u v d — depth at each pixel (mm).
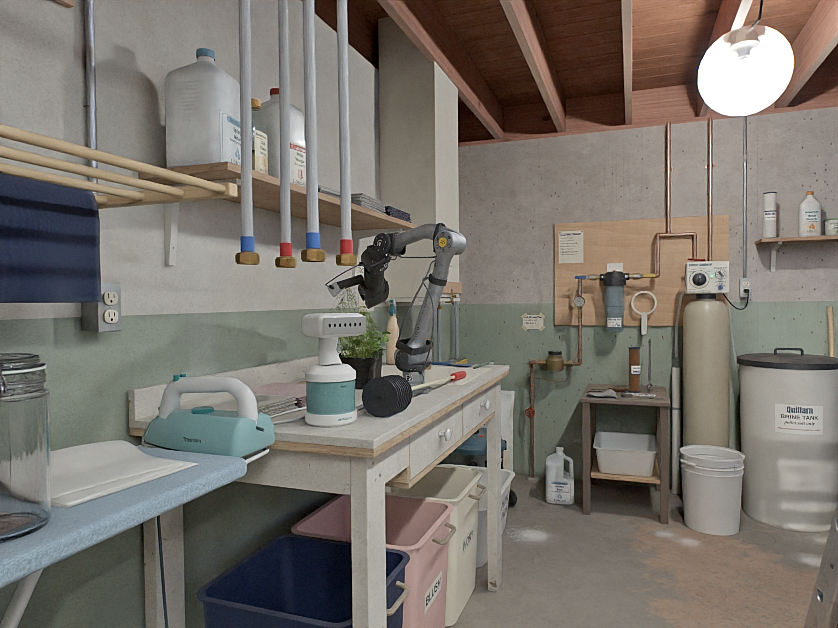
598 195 3529
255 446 1063
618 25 2722
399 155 2614
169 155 1341
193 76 1320
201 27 1555
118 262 1302
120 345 1307
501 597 2203
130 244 1334
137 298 1352
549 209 3633
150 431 1140
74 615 1198
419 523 1964
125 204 1113
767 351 3236
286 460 1207
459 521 2014
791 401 2780
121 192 1045
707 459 2748
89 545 695
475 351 3824
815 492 2772
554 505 3177
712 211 3314
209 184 987
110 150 1283
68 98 1187
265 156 1504
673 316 3383
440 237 1579
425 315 1638
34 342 1119
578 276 3438
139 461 953
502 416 3525
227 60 1655
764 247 3228
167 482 857
